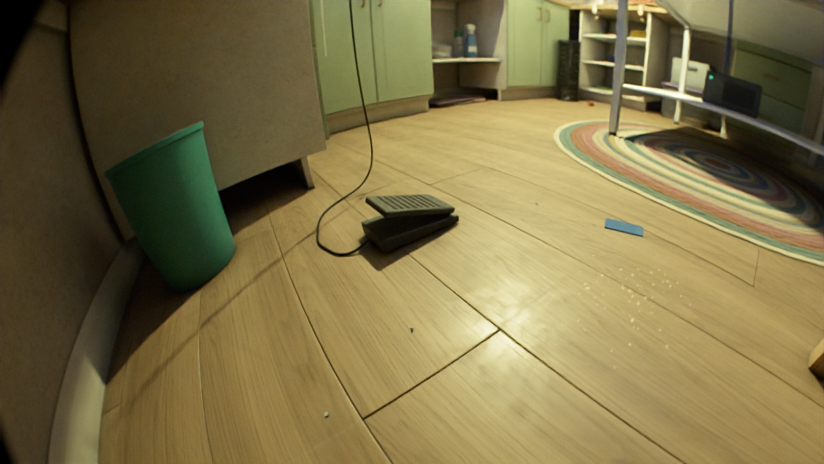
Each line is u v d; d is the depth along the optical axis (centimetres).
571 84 203.2
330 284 41.3
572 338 33.4
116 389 19.9
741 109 99.1
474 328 35.0
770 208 64.6
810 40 58.6
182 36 30.9
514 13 159.3
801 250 46.7
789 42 76.6
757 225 55.3
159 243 31.6
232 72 44.5
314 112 64.2
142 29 22.1
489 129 118.2
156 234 30.6
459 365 30.9
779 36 76.7
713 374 27.3
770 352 28.1
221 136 50.0
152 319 32.4
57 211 15.1
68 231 18.3
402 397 27.6
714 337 31.6
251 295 38.9
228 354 29.6
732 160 105.4
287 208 63.8
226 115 48.6
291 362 29.9
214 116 46.5
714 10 85.5
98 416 14.9
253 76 48.7
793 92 103.3
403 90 143.7
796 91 101.3
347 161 90.4
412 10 120.7
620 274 42.5
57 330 12.2
